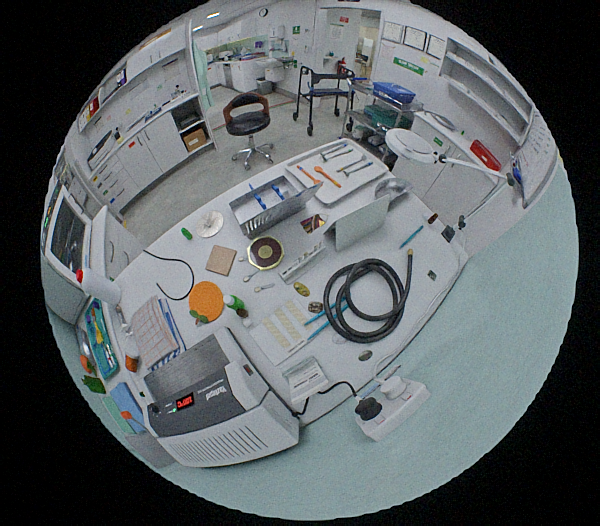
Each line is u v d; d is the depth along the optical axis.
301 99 2.592
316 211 0.597
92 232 0.539
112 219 0.702
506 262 0.272
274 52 2.016
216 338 0.384
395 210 0.615
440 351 0.283
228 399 0.252
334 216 0.592
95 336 0.333
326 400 0.378
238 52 2.567
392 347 0.437
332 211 0.599
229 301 0.391
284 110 2.493
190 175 1.851
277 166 0.678
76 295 0.298
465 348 0.219
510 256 0.265
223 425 0.223
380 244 0.559
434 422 0.127
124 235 0.816
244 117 1.501
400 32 0.627
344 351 0.434
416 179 1.537
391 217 0.602
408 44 0.729
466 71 0.521
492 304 0.235
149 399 0.266
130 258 0.805
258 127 1.442
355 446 0.178
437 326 0.389
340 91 1.746
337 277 0.502
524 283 0.162
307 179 0.648
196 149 1.853
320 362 0.421
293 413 0.325
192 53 0.754
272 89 2.937
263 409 0.253
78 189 1.355
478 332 0.218
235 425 0.227
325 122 2.338
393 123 1.313
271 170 0.668
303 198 0.495
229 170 1.867
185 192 1.742
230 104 1.375
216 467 0.181
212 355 0.370
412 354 0.372
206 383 0.287
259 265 0.508
